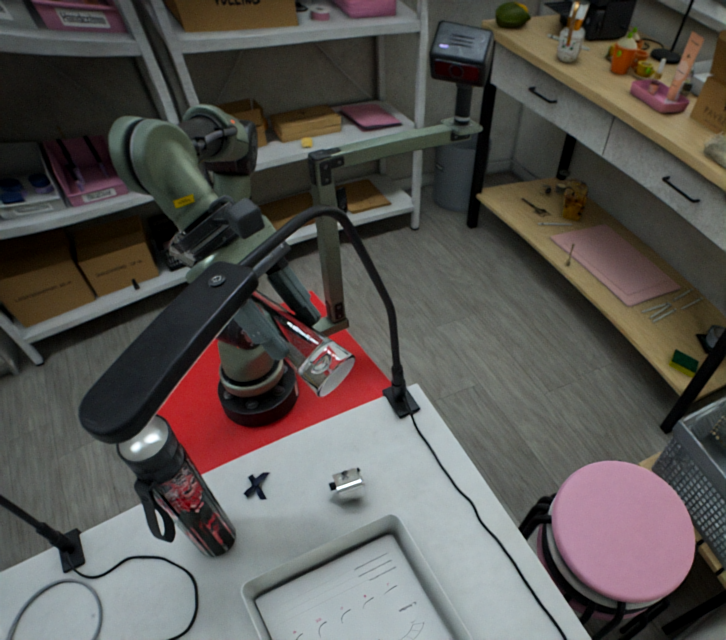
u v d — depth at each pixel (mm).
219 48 1284
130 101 1543
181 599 675
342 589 690
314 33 1362
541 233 2024
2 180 1411
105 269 1687
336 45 1706
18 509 564
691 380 1586
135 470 487
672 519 981
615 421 1826
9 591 649
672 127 1220
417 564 710
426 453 815
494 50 1576
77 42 1163
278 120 1674
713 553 1138
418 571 717
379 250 2181
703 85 1208
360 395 1059
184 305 338
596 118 1367
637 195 2021
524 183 2233
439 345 1922
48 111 1475
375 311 1986
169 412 1007
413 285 2077
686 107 1273
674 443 1102
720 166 1131
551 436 1768
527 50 1422
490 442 1734
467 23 1861
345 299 2009
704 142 1130
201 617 666
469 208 2232
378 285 594
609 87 1321
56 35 1153
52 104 1468
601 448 1764
